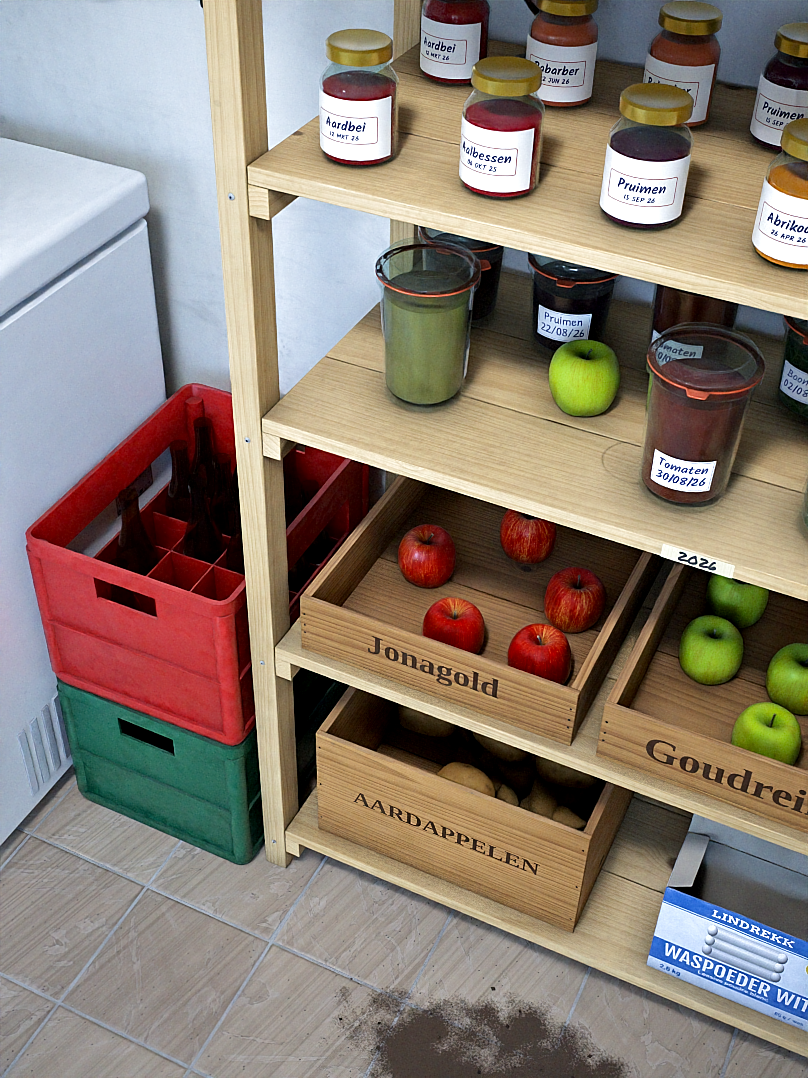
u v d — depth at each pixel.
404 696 1.550
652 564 1.654
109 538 1.878
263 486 1.443
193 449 1.964
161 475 1.959
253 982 1.756
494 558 1.733
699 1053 1.696
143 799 1.904
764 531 1.262
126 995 1.737
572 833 1.601
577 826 1.798
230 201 1.233
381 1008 1.731
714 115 1.322
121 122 1.794
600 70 1.408
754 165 1.233
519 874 1.697
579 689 1.447
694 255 1.093
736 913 1.555
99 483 1.766
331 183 1.179
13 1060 1.665
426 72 1.362
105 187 1.655
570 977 1.775
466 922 1.836
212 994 1.742
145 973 1.763
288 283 1.831
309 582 1.786
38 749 1.869
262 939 1.808
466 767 1.766
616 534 1.266
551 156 1.236
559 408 1.412
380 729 1.929
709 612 1.665
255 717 1.738
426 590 1.682
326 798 1.789
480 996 1.750
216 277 1.882
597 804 1.635
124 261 1.707
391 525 1.733
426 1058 1.680
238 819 1.818
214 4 1.117
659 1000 1.753
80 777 1.940
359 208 1.175
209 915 1.835
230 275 1.286
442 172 1.203
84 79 1.778
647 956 1.700
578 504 1.286
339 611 1.533
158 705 1.741
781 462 1.348
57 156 1.721
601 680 1.559
